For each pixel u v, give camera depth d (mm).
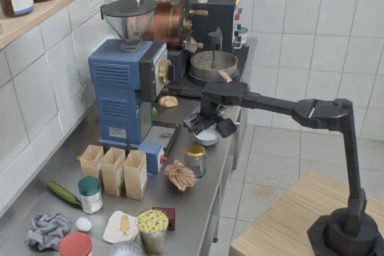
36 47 1339
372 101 2591
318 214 1196
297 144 2781
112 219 1298
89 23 1674
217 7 2053
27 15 925
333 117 896
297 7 2473
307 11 2462
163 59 1452
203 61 2107
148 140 1606
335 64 2563
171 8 1866
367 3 2303
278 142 2825
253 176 2555
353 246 1014
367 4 2306
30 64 1324
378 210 1179
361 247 1011
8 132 1254
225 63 2059
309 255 1077
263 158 2695
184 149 1590
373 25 2352
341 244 1035
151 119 1684
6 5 902
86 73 1704
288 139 2841
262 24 2616
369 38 2399
